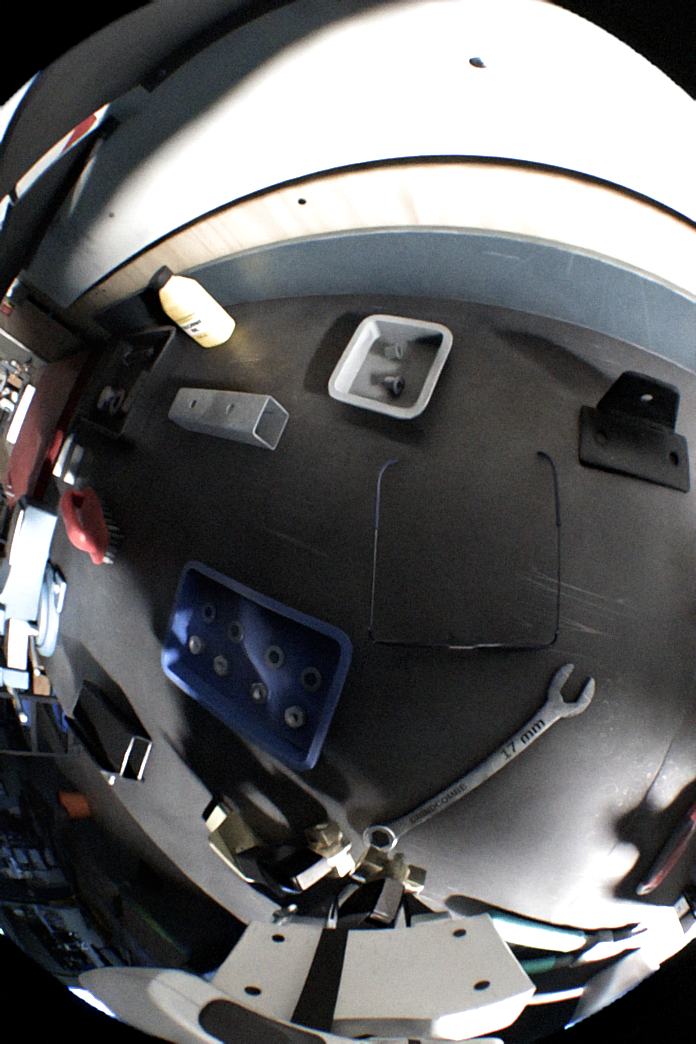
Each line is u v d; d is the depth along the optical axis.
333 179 0.244
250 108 0.139
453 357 0.320
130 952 0.615
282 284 0.415
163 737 0.341
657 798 0.140
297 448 0.361
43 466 0.731
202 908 1.085
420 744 0.247
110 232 0.307
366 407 0.316
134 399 0.466
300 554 0.329
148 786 0.334
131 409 0.461
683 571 0.191
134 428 0.483
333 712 0.257
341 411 0.352
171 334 0.475
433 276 0.317
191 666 0.344
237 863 0.214
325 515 0.329
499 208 0.213
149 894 1.219
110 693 0.397
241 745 0.302
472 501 0.281
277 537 0.343
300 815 0.262
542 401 0.276
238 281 0.430
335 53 0.082
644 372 0.237
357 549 0.309
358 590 0.300
